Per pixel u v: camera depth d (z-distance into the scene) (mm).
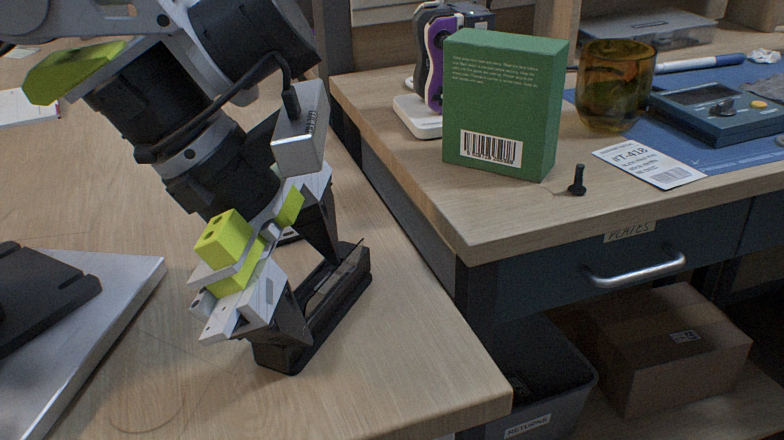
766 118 658
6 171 748
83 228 636
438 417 427
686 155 643
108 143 805
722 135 644
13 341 460
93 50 378
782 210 694
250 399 440
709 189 589
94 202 679
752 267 1490
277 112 409
